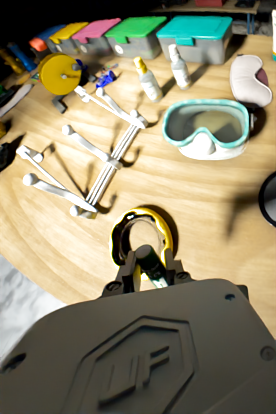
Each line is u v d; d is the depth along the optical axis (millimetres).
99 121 268
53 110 246
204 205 210
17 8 742
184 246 158
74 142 215
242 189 238
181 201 206
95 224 135
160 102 338
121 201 177
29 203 104
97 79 354
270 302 118
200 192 223
